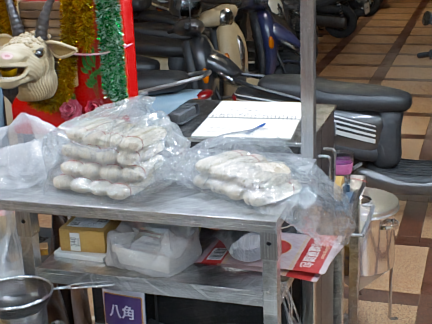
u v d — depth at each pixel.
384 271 3.590
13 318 1.969
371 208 3.265
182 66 6.799
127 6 2.837
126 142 2.048
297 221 2.439
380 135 4.878
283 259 2.138
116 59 2.820
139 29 7.318
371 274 3.564
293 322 2.569
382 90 4.867
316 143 2.537
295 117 2.613
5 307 2.049
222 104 2.840
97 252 2.238
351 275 3.452
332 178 2.853
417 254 4.523
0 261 2.473
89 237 2.230
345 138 4.892
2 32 2.920
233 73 5.995
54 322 1.993
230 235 2.143
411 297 4.048
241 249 2.151
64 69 2.876
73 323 2.903
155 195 2.097
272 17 7.326
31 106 2.946
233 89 6.606
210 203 2.027
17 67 2.688
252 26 7.223
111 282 2.140
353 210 3.088
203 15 6.516
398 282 4.209
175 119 2.609
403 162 5.108
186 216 1.964
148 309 2.489
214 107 2.828
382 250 3.551
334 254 2.193
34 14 2.877
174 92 5.266
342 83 5.002
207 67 5.939
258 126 2.526
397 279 4.242
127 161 2.063
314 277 2.066
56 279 2.190
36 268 2.198
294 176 2.197
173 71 5.314
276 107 2.771
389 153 4.898
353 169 4.859
